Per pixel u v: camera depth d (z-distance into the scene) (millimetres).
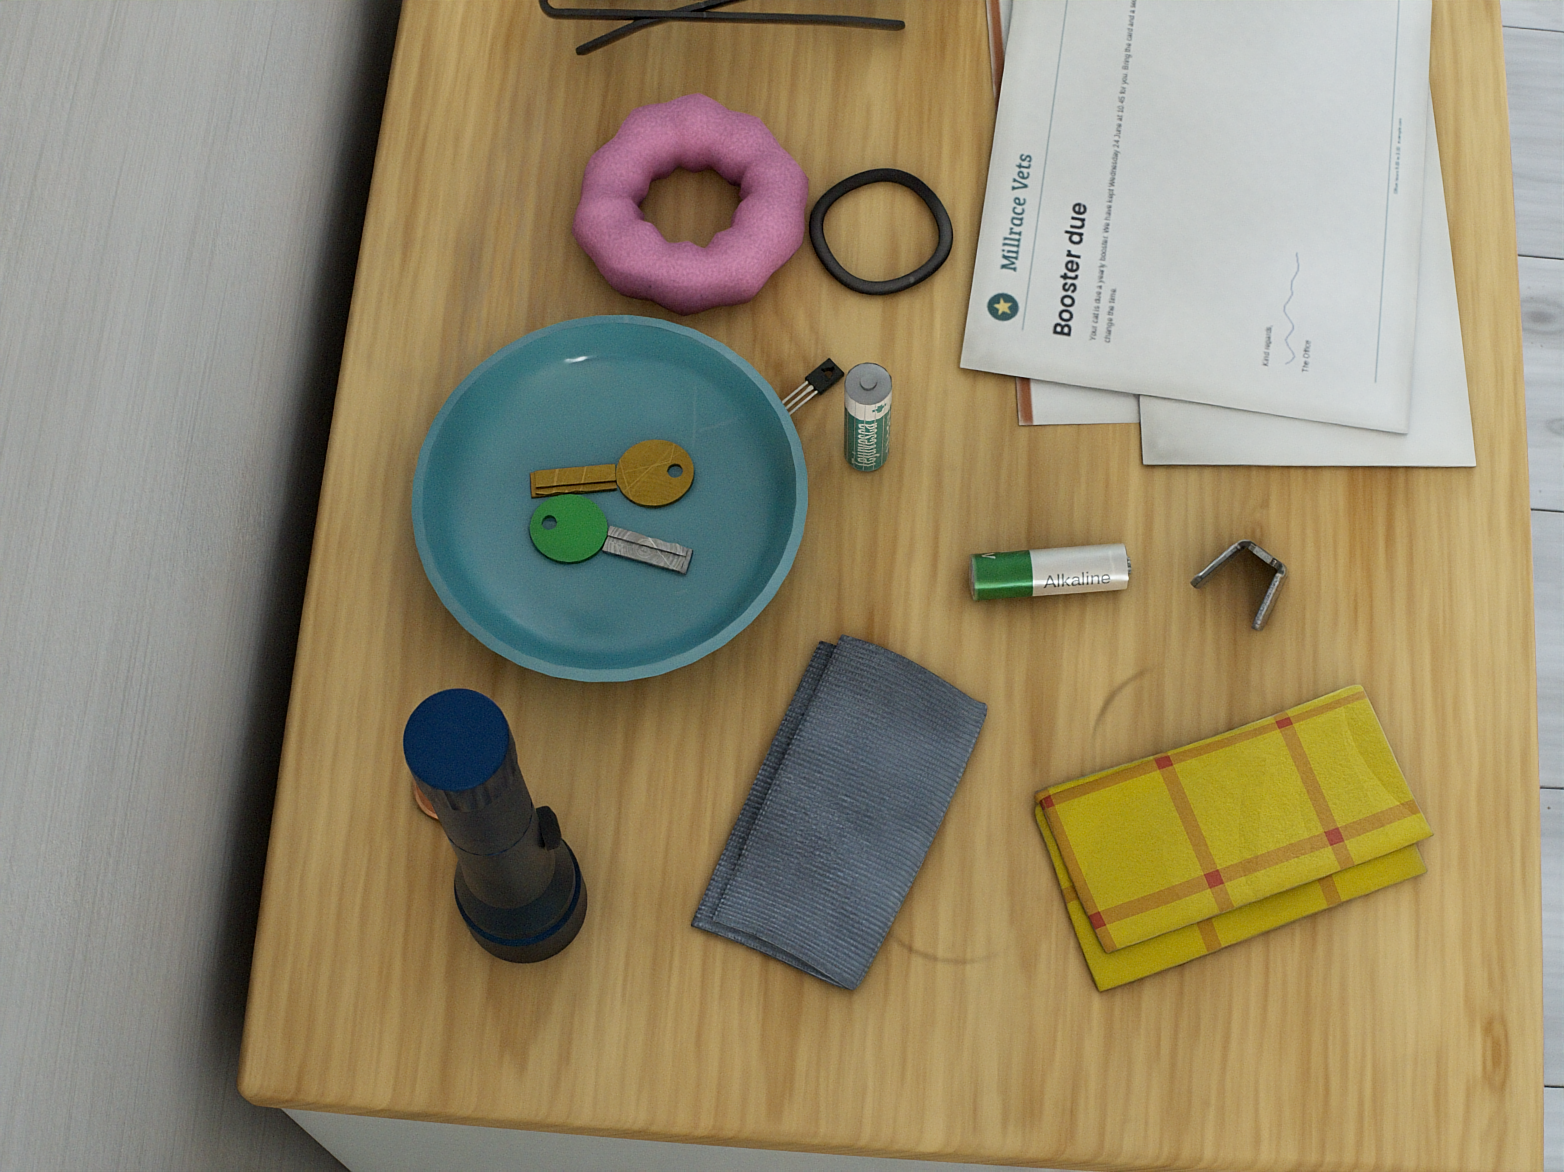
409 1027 756
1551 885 1563
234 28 737
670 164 848
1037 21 877
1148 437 820
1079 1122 742
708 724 789
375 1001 759
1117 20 878
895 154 862
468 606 783
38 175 578
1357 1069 746
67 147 597
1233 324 833
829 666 789
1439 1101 741
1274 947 760
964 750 778
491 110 872
